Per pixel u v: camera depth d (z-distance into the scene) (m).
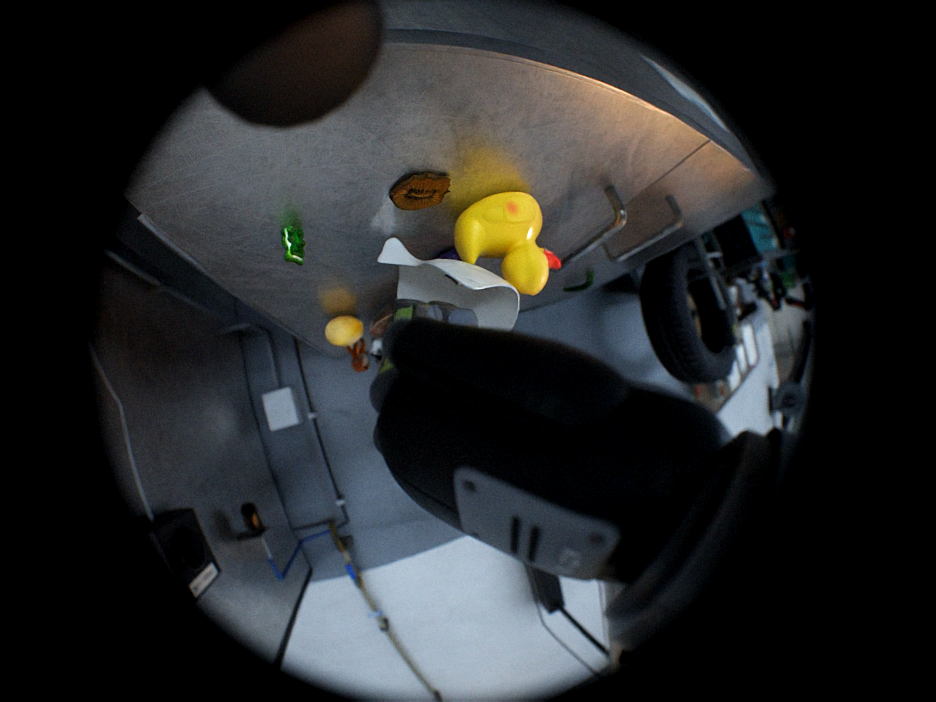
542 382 0.053
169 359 0.406
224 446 0.531
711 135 0.162
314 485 0.770
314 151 0.117
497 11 0.120
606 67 0.133
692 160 0.192
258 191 0.126
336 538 0.697
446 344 0.066
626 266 0.672
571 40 0.134
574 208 0.270
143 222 0.091
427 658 0.704
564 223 0.304
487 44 0.086
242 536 0.440
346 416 0.836
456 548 0.834
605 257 0.517
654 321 0.818
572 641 0.840
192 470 0.384
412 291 0.313
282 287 0.250
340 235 0.204
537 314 1.070
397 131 0.124
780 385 1.489
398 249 0.224
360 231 0.208
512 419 0.056
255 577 0.414
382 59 0.079
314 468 0.781
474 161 0.165
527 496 0.051
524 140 0.153
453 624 0.766
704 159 0.189
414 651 0.703
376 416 0.859
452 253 0.290
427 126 0.126
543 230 0.311
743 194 0.285
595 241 0.274
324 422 0.816
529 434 0.054
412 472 0.077
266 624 0.341
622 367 1.137
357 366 0.539
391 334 0.078
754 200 0.315
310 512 0.749
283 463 0.759
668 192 0.264
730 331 0.589
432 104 0.111
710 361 0.726
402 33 0.076
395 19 0.089
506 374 0.057
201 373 0.518
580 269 0.565
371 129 0.117
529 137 0.151
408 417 0.073
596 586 0.922
